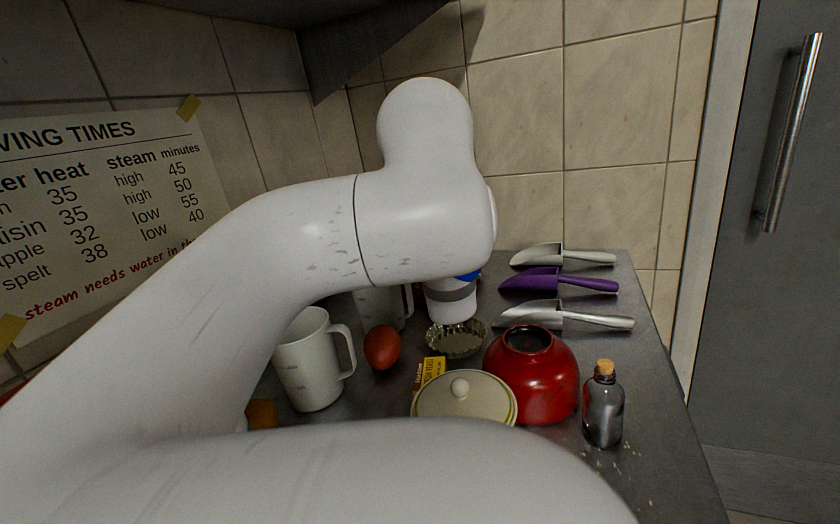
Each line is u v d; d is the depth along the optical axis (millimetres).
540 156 839
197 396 132
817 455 928
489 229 221
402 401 489
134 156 460
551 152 828
